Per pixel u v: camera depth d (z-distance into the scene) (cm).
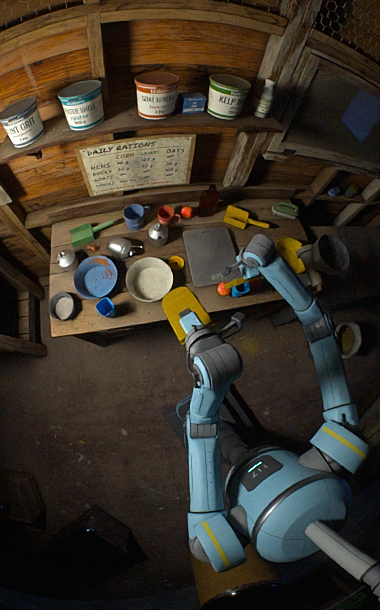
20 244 130.4
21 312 150.3
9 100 45.2
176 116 57.2
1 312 148.1
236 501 50.7
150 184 101.0
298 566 111.8
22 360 162.6
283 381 179.2
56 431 149.2
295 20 28.5
